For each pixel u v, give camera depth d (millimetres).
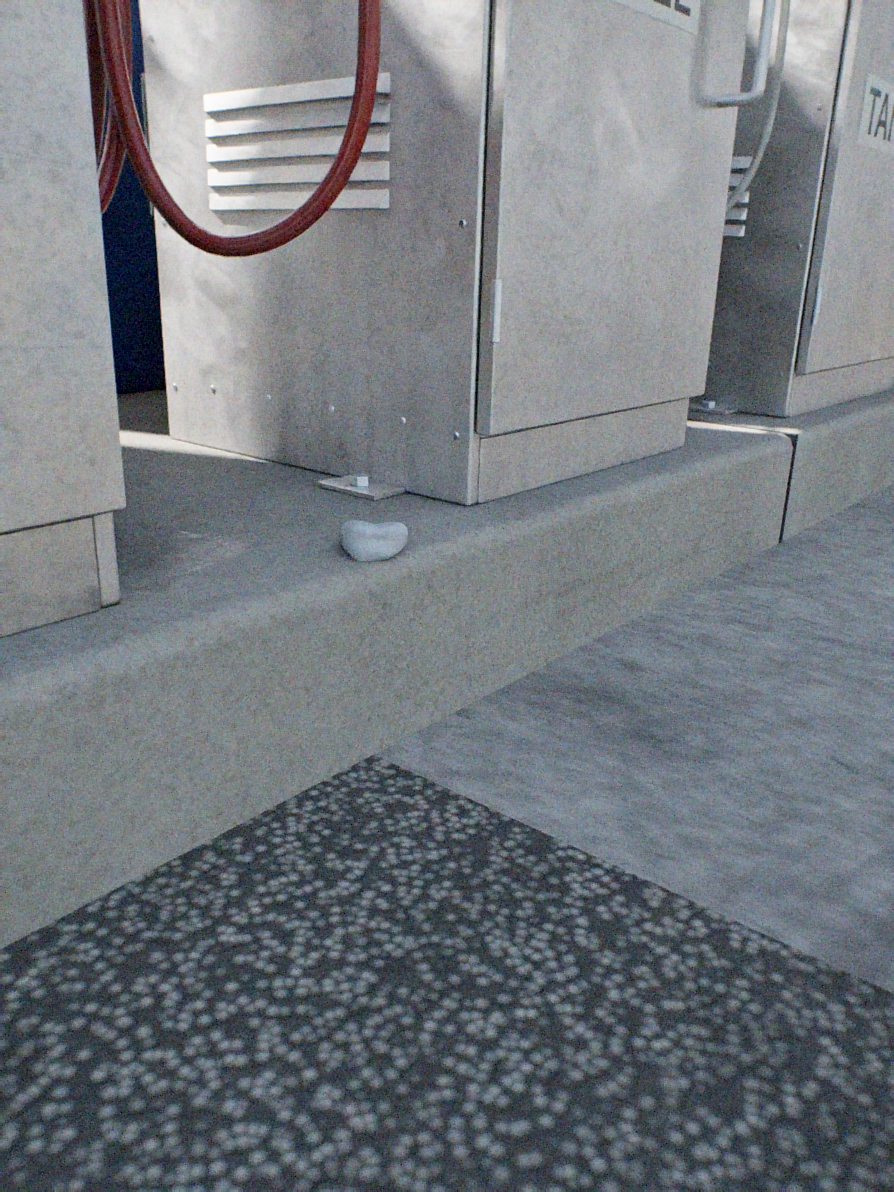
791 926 447
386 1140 333
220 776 495
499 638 668
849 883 479
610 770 579
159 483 732
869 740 625
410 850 496
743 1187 320
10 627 440
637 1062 369
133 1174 318
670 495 823
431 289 661
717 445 949
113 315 1126
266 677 503
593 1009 394
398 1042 375
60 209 397
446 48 607
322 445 770
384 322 696
